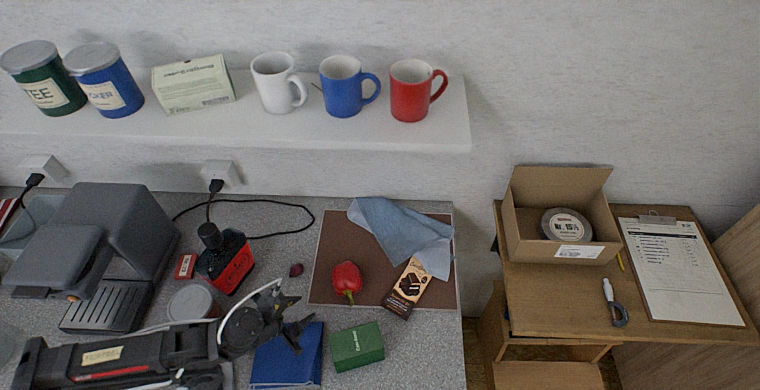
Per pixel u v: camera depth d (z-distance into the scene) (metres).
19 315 1.018
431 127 0.782
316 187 1.225
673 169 1.092
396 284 1.036
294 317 1.009
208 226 0.910
